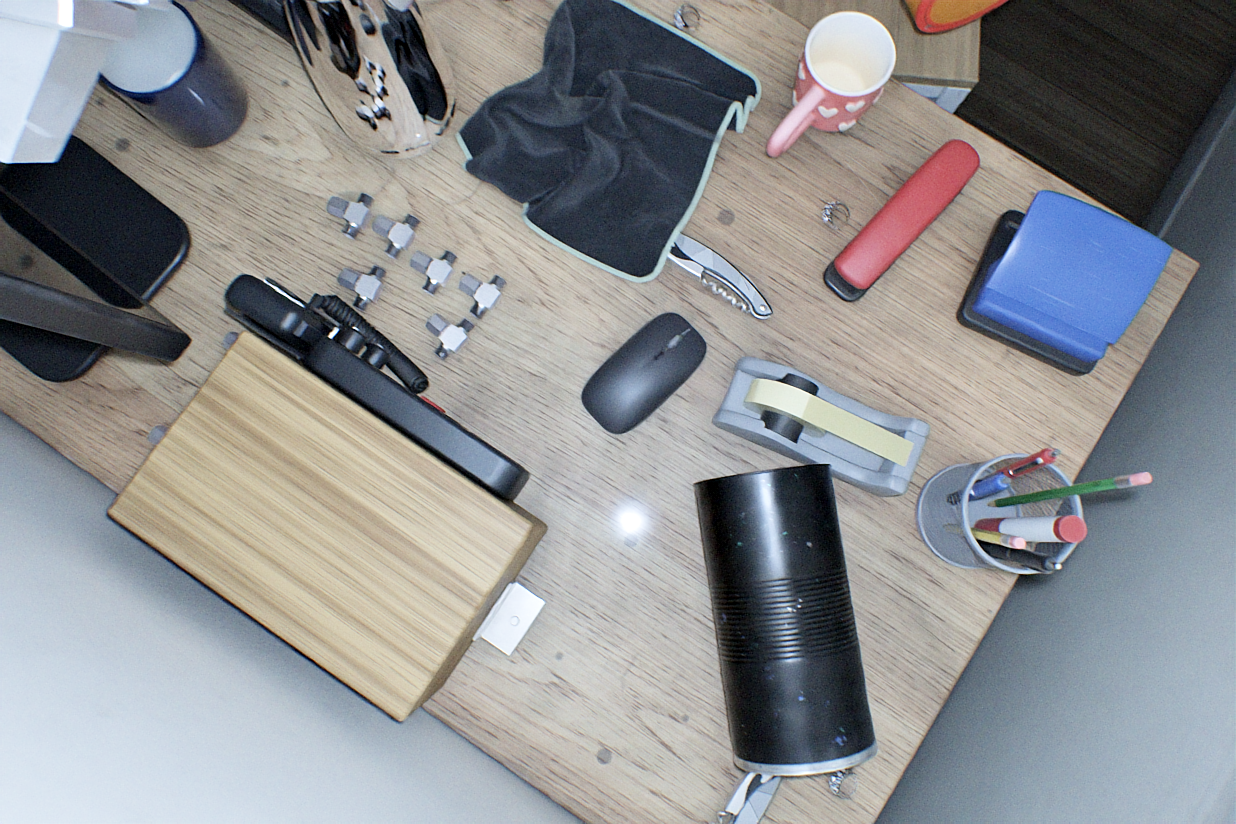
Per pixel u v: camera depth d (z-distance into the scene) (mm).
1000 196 715
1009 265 652
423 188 714
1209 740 663
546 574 669
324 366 594
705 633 663
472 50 733
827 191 715
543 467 681
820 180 717
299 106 725
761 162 719
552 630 663
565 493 678
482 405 688
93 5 262
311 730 506
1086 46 1535
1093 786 752
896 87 729
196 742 414
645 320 699
